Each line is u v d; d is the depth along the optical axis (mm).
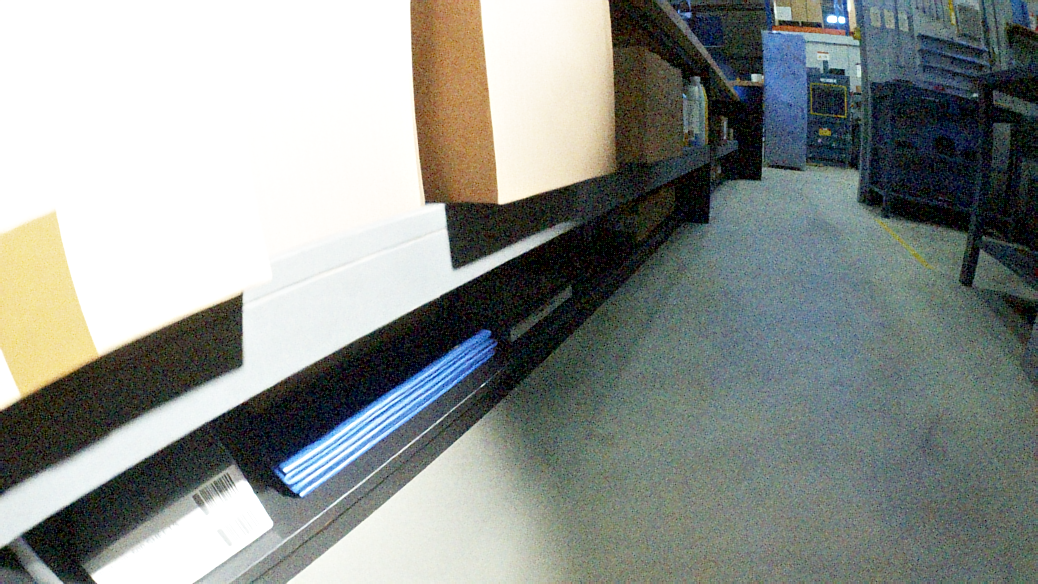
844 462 449
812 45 5692
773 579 320
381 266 301
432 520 454
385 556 397
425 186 373
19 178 62
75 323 93
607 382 725
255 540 317
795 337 800
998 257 703
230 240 156
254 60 193
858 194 2443
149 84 106
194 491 262
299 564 357
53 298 83
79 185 89
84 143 87
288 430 425
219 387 196
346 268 273
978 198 822
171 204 128
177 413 171
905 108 1824
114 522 192
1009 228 1377
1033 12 829
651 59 633
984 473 314
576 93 397
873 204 2377
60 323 86
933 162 1971
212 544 271
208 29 121
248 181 159
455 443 594
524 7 304
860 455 451
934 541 271
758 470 479
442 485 512
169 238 130
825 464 457
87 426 118
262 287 218
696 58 1433
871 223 1807
